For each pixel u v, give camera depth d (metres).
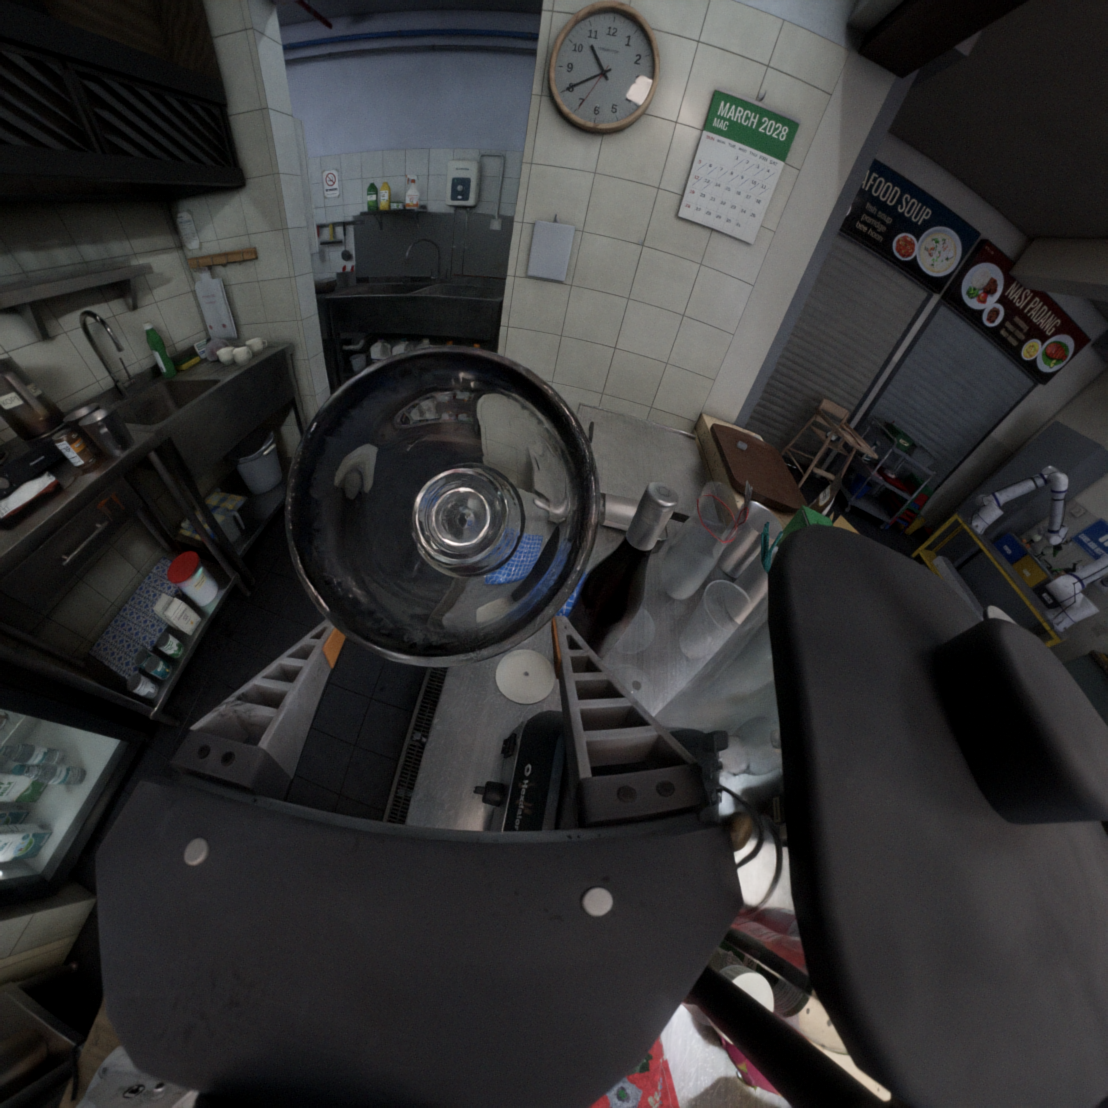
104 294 0.598
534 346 1.177
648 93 0.456
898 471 2.702
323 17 0.745
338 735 1.095
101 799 0.555
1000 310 1.268
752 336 0.973
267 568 1.455
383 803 0.984
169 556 1.187
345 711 1.158
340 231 1.920
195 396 0.967
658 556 0.688
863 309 1.756
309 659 0.104
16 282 0.369
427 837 0.064
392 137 1.381
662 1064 0.182
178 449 0.790
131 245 0.605
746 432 1.246
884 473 2.519
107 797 0.575
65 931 0.364
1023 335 1.295
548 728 0.306
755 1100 0.152
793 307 0.885
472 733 0.436
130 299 0.668
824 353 2.154
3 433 0.453
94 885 0.483
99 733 0.578
